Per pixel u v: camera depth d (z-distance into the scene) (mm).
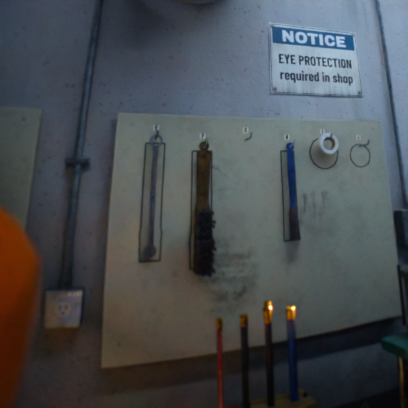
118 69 1138
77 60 1101
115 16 1192
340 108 1385
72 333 859
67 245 908
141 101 1131
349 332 1110
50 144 996
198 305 957
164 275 954
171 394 886
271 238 1092
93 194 994
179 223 1015
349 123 1331
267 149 1186
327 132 1286
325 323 1058
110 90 1108
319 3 1521
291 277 1072
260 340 979
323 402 1007
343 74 1438
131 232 962
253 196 1117
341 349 1082
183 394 896
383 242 1218
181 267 976
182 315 935
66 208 957
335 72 1428
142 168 1030
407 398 781
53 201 951
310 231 1143
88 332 873
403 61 1581
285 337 1005
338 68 1440
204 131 1132
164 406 870
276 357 1011
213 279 995
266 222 1104
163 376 896
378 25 1599
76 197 956
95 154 1031
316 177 1213
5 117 942
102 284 925
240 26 1350
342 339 1095
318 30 1467
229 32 1325
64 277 877
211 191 1078
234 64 1290
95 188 1001
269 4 1429
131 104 1117
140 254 951
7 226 158
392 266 1199
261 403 846
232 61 1291
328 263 1127
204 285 981
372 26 1584
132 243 954
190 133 1114
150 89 1154
